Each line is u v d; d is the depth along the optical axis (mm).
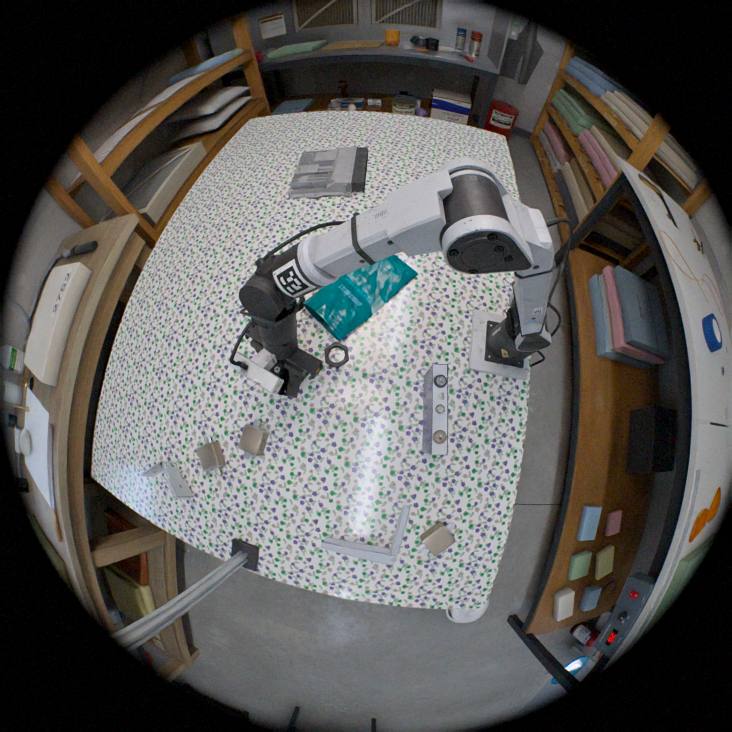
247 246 623
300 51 918
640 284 948
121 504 889
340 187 639
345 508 479
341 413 524
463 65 888
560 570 847
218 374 543
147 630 121
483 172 189
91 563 381
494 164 710
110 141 444
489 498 480
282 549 456
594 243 1383
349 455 504
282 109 1593
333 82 1641
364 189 666
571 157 1354
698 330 423
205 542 452
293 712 646
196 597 247
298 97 1743
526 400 527
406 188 208
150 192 814
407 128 757
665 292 560
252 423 518
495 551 451
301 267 263
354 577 443
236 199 672
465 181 186
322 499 483
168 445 503
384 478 494
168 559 858
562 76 903
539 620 777
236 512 473
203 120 937
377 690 827
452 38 900
